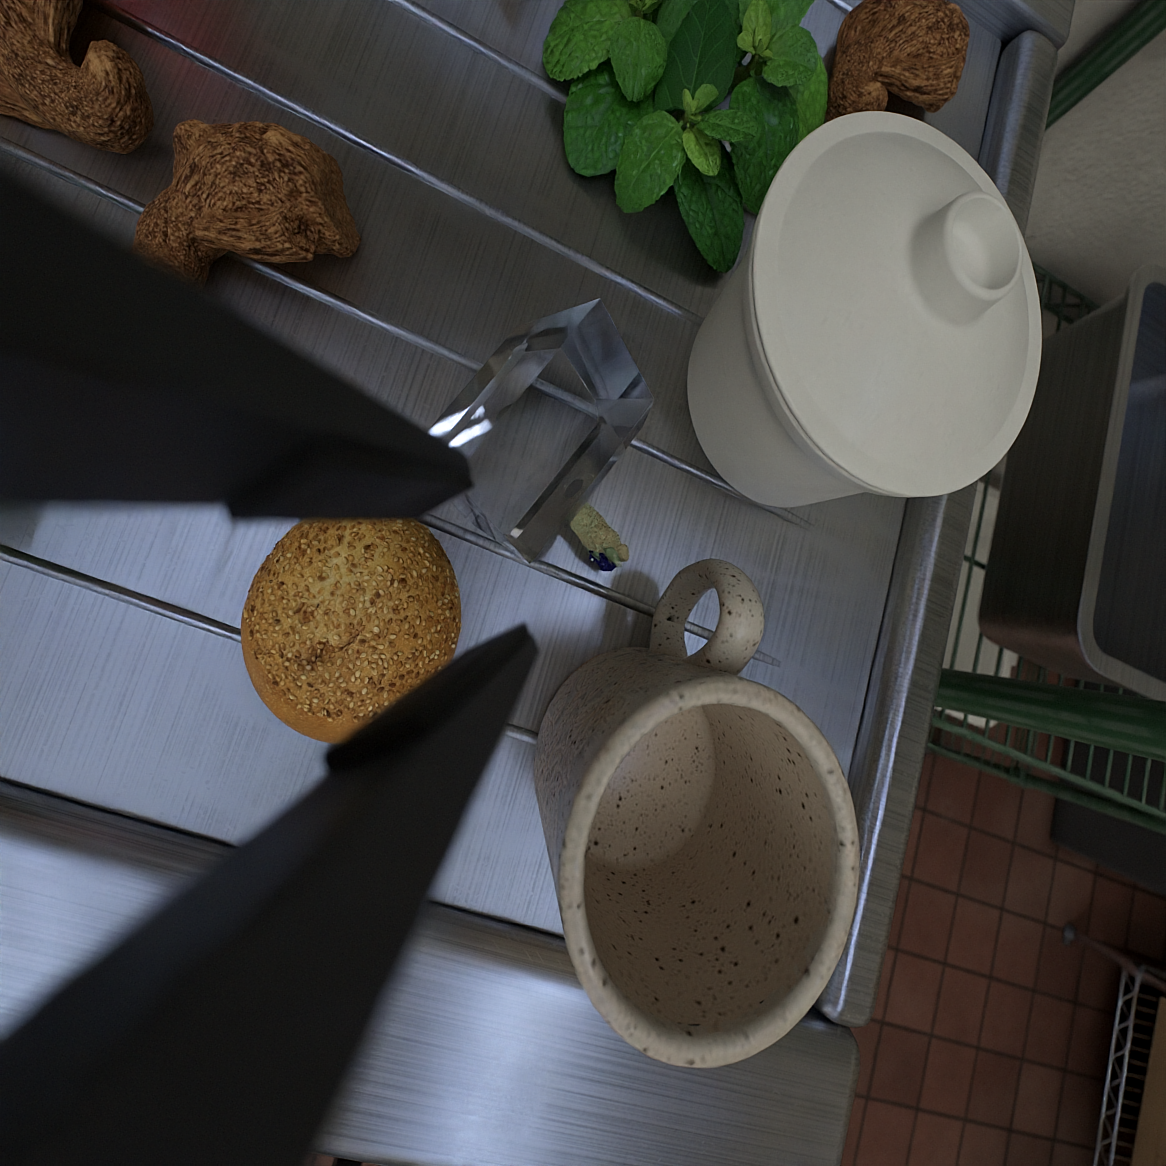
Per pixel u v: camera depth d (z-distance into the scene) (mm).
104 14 179
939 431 138
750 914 149
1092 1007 1328
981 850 1282
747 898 154
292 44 192
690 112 188
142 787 167
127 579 170
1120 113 389
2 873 147
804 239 134
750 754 170
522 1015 175
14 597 163
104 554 169
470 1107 170
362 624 150
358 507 53
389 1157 164
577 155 208
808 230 134
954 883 1259
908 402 134
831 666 225
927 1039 1217
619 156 206
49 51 158
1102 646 473
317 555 150
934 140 151
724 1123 188
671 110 199
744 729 166
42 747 162
